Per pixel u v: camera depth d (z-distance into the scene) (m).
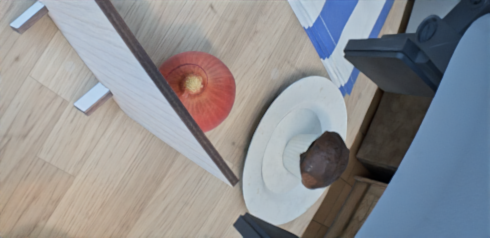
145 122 0.299
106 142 0.353
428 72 0.117
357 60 0.148
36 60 0.317
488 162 0.057
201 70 0.321
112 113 0.355
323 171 0.414
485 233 0.051
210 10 0.406
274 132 0.460
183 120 0.204
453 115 0.075
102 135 0.351
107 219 0.356
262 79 0.450
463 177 0.060
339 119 0.515
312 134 0.465
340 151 0.422
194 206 0.410
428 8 2.360
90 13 0.198
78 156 0.339
